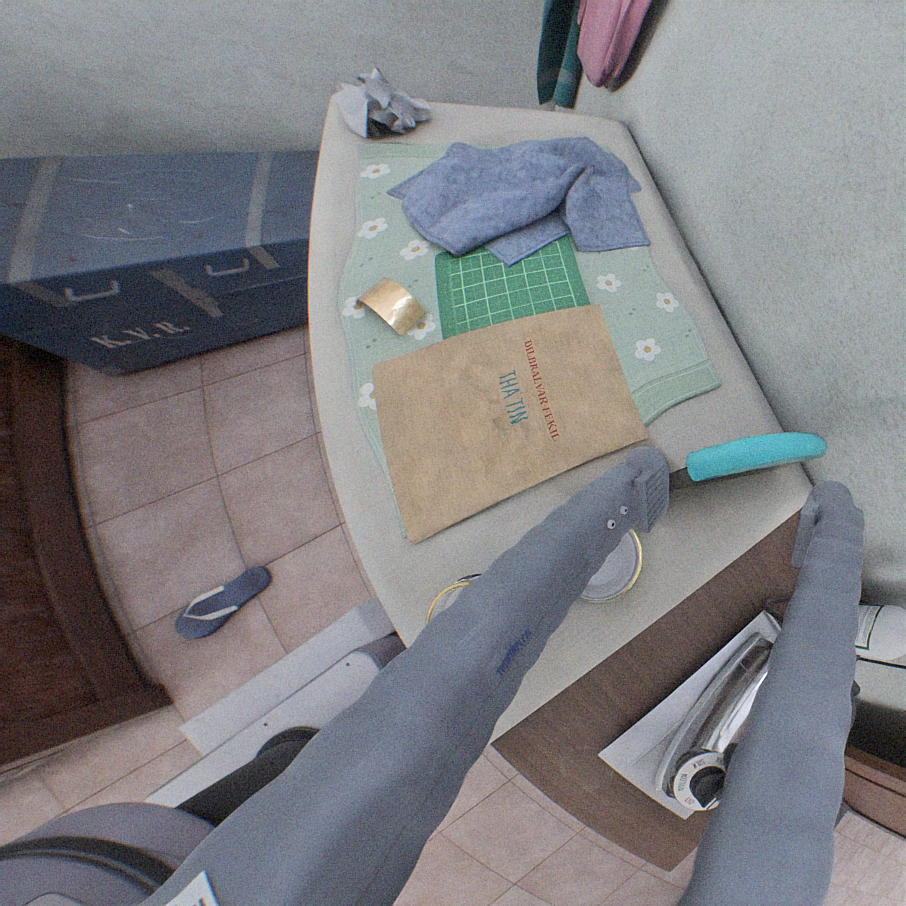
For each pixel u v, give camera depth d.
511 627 0.064
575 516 0.119
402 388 0.128
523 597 0.073
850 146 0.222
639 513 0.171
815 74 0.185
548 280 0.245
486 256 0.188
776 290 0.364
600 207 0.281
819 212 0.281
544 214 0.224
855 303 0.312
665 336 0.348
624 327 0.311
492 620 0.058
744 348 0.444
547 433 0.233
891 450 0.369
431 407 0.150
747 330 0.424
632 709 0.226
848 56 0.158
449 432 0.162
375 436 0.107
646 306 0.336
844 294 0.314
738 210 0.335
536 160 0.186
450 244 0.145
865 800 0.691
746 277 0.381
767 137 0.258
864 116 0.196
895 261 0.265
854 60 0.159
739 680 0.264
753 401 0.424
